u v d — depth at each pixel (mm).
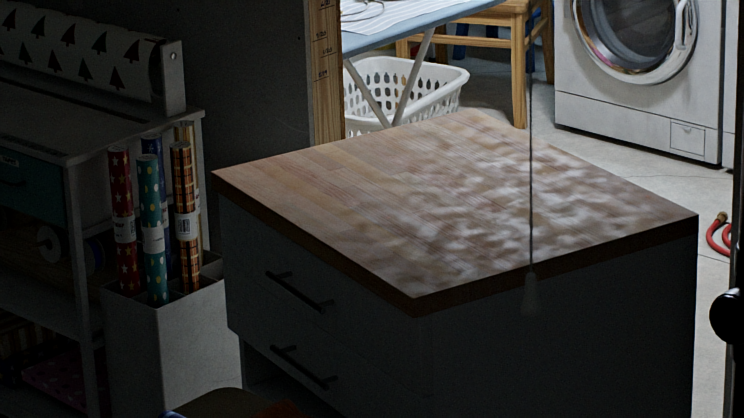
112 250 4380
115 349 4328
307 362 3744
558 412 3575
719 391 4954
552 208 3660
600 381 3609
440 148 3981
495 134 4051
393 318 3403
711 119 6354
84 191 4219
